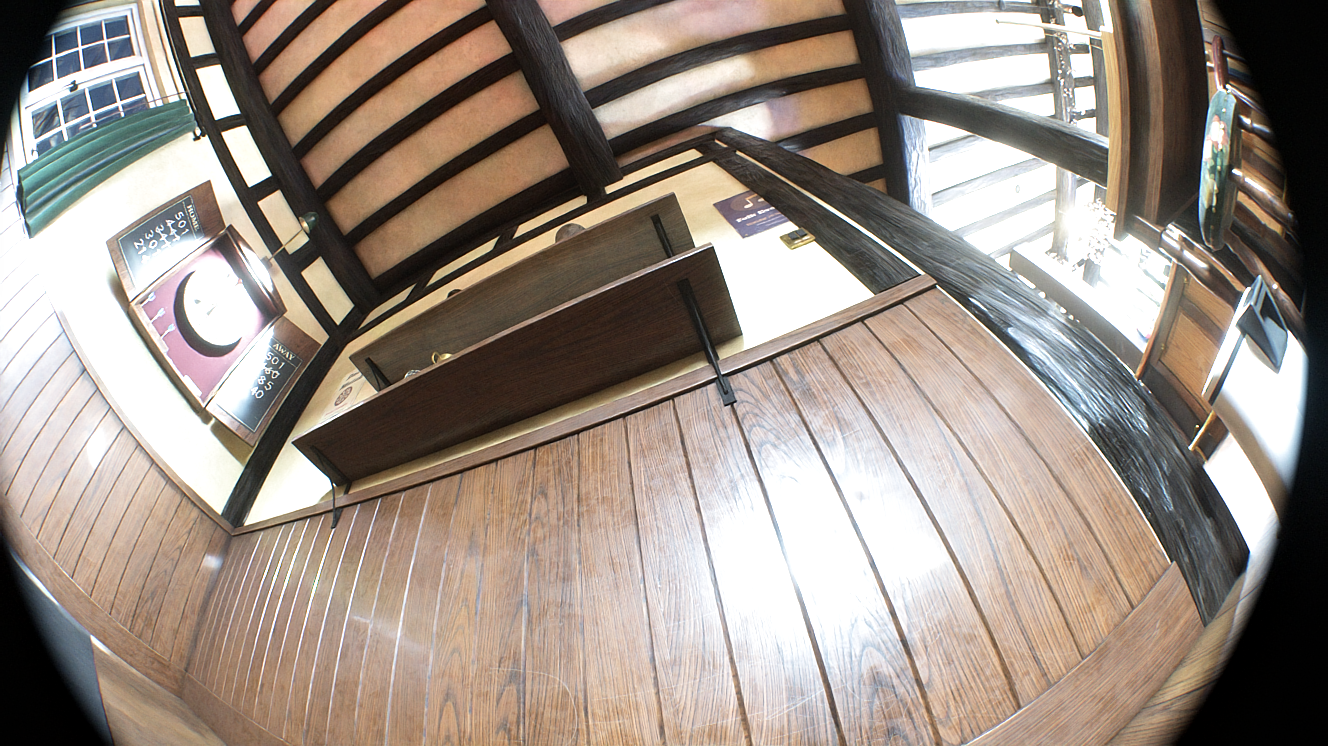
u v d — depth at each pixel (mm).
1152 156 325
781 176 1509
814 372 739
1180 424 1141
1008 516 384
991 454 458
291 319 1981
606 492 721
